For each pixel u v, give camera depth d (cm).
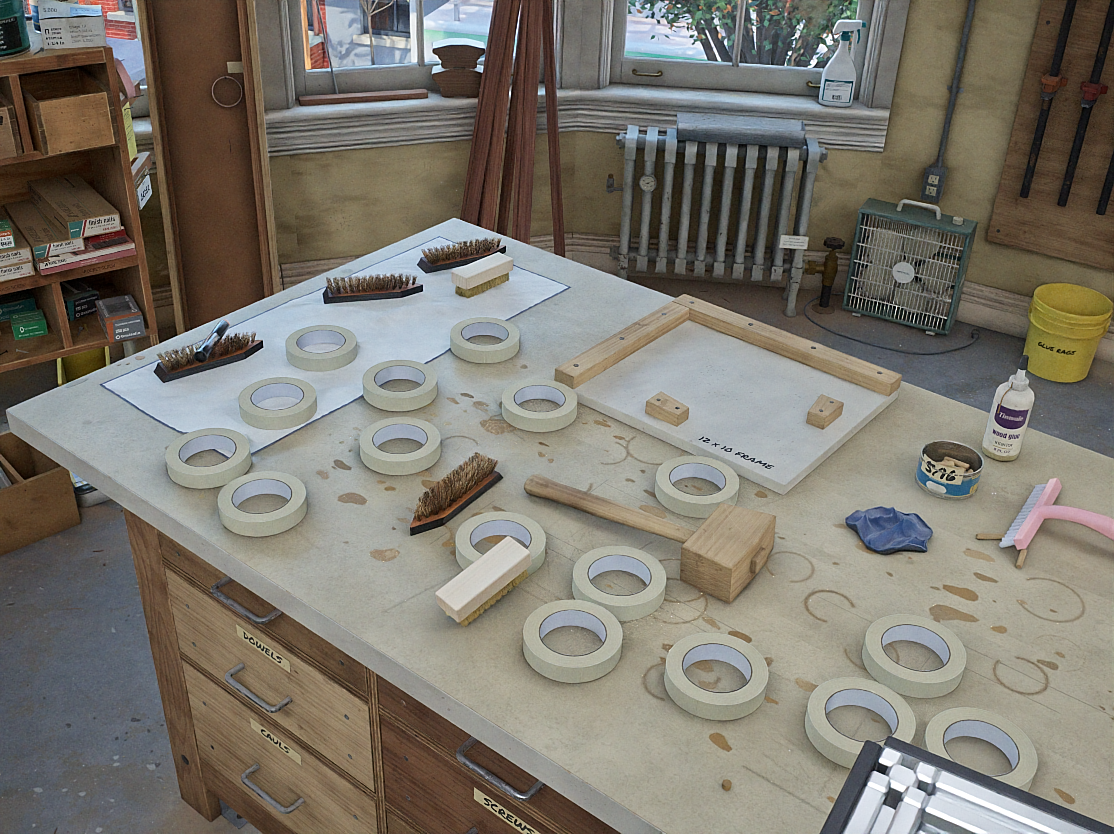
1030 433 185.2
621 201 415.6
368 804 178.3
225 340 195.3
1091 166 362.3
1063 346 366.2
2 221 265.7
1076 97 355.8
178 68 335.7
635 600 145.4
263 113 336.3
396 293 215.6
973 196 387.1
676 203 413.8
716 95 392.3
